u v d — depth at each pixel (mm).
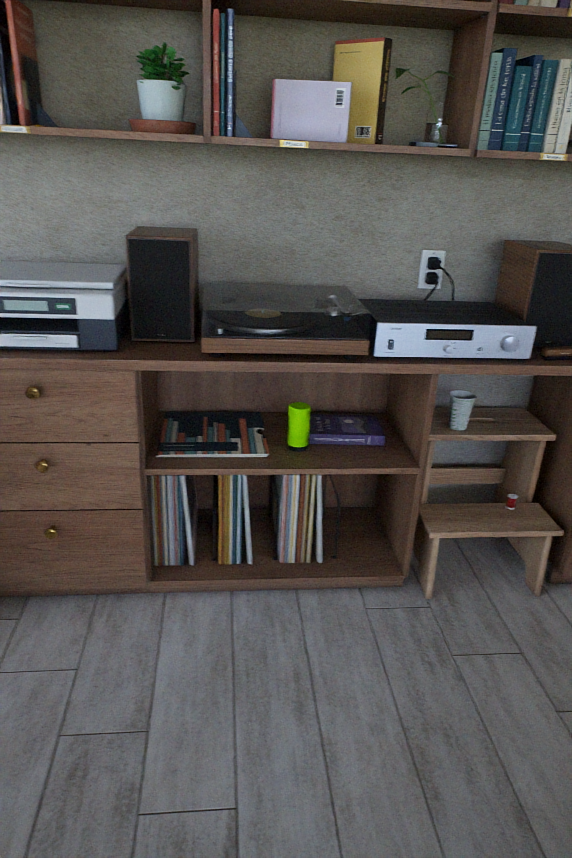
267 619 1868
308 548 1962
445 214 1935
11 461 1659
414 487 1848
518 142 1634
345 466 1782
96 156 1777
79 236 1859
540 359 1734
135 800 1336
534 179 1918
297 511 1908
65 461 1674
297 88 1604
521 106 1600
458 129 1698
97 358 1564
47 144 1753
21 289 1554
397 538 2024
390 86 1776
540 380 2145
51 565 1802
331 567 1969
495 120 1616
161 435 1891
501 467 2237
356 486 2281
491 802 1370
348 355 1647
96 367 1564
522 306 1788
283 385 2093
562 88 1592
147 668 1672
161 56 1581
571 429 1956
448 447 2274
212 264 1929
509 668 1733
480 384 2183
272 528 2157
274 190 1859
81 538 1775
